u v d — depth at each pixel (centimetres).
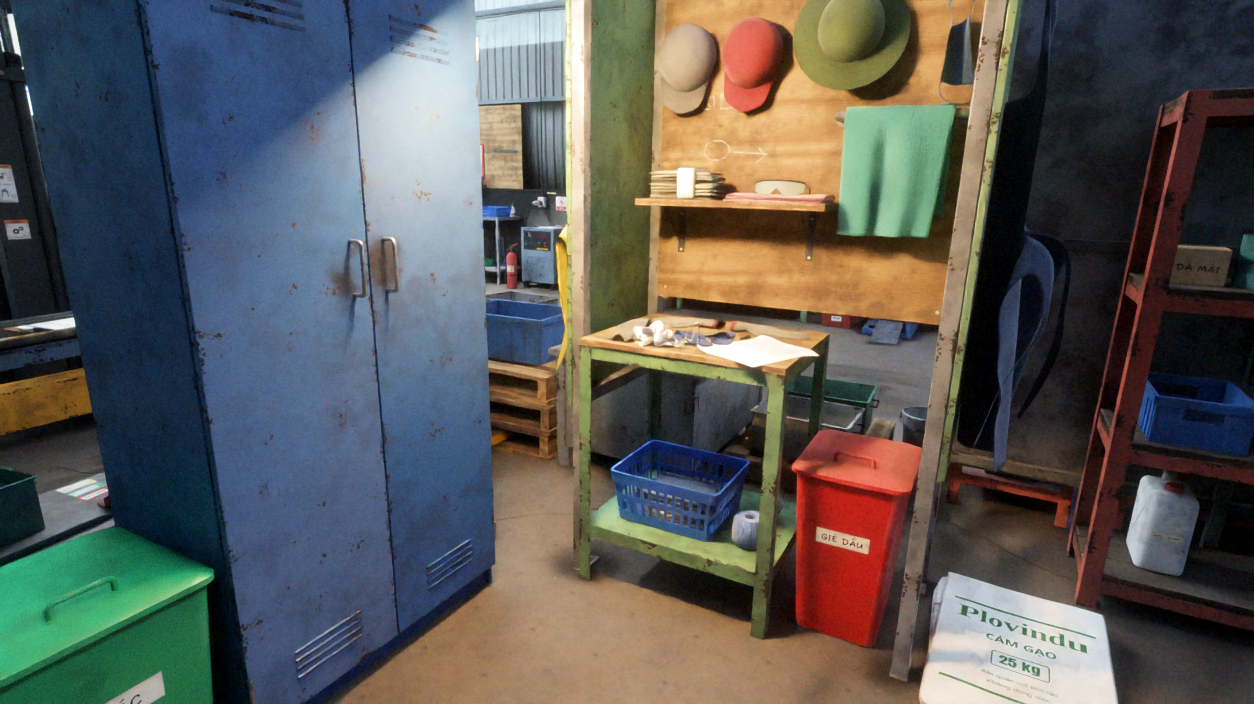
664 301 682.6
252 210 127.5
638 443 280.9
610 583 215.0
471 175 178.0
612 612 200.5
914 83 186.1
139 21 108.9
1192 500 197.7
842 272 206.5
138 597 122.1
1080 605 208.3
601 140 201.4
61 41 121.2
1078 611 196.4
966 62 175.9
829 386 336.4
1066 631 187.5
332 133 140.1
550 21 783.5
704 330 211.5
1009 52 134.9
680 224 228.4
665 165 226.9
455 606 201.9
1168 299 181.7
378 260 155.1
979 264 160.5
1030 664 174.4
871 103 192.4
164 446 135.6
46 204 326.9
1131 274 208.2
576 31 179.6
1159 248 179.9
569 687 170.4
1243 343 213.3
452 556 193.0
